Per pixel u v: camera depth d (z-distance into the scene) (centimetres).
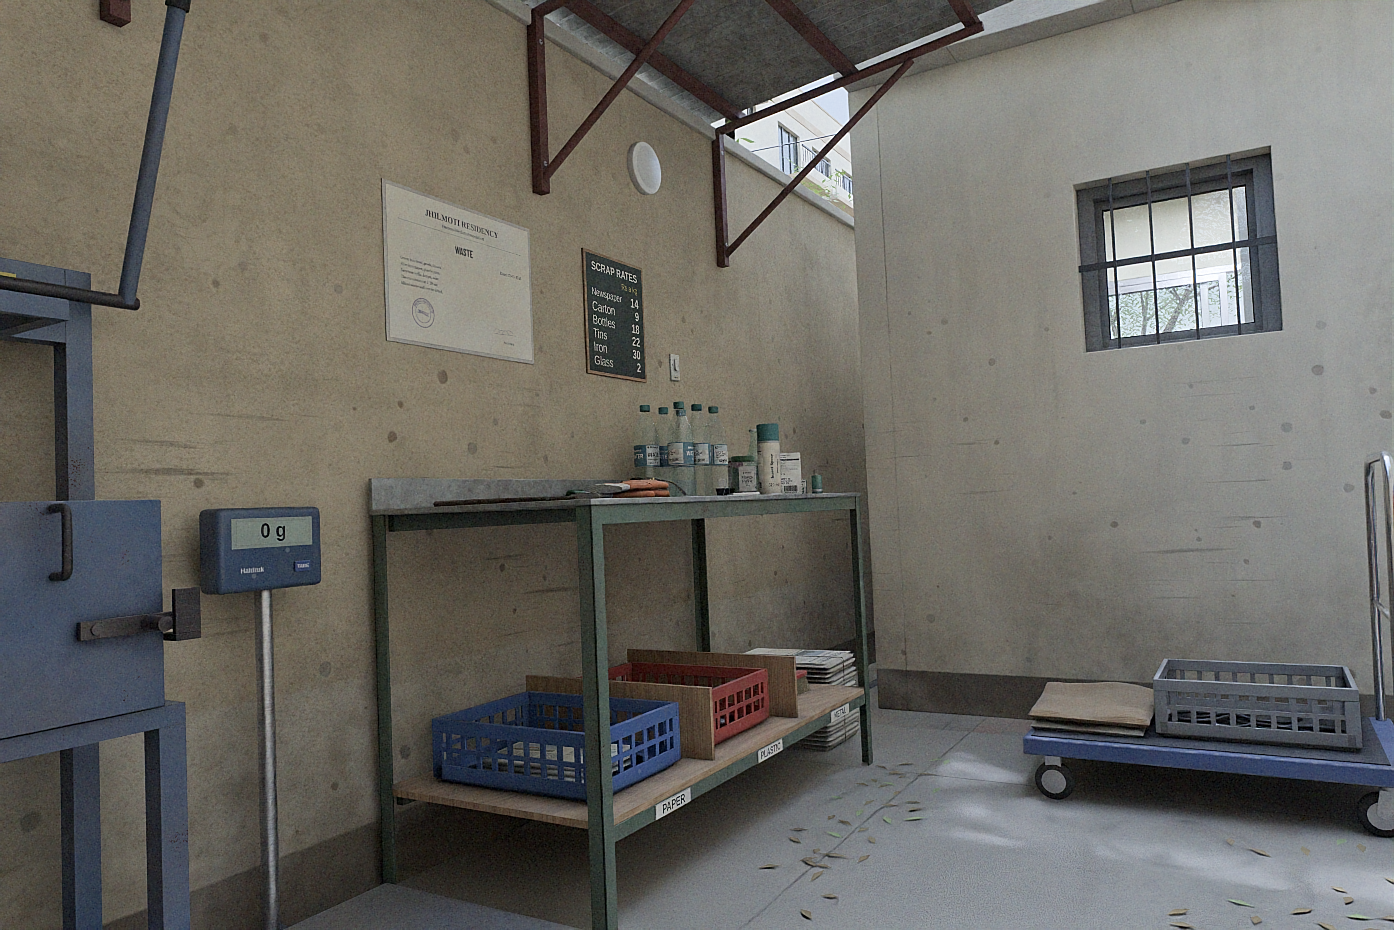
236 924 180.3
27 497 153.9
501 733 199.8
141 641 134.9
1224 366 312.3
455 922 173.1
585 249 286.7
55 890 154.1
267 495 191.1
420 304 228.8
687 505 209.1
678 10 244.3
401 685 217.6
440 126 238.6
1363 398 292.9
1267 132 306.9
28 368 155.1
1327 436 297.5
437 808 224.8
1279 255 304.8
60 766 151.1
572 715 231.1
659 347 320.8
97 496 163.2
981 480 352.2
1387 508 216.3
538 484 257.2
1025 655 343.4
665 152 331.5
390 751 205.7
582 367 283.3
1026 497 343.9
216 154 185.8
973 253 354.8
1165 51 322.4
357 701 207.0
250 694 185.4
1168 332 332.4
